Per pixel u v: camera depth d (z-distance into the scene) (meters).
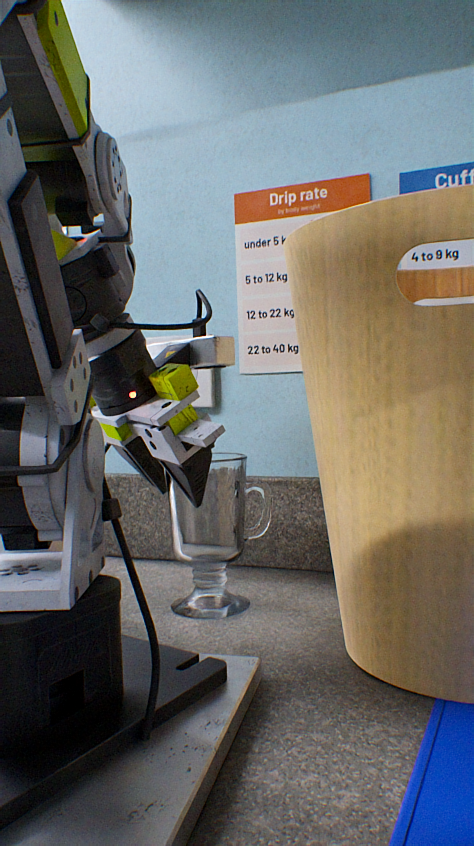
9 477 0.325
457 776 0.322
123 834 0.266
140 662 0.412
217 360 0.541
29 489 0.326
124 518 0.779
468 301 0.638
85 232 0.553
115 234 0.521
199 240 0.744
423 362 0.370
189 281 0.751
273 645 0.498
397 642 0.414
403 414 0.382
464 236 0.350
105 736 0.324
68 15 0.793
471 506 0.374
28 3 0.294
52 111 0.368
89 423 0.356
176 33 0.741
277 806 0.306
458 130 0.636
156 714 0.350
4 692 0.304
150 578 0.690
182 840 0.275
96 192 0.434
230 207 0.728
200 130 0.737
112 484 0.783
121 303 0.496
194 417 0.488
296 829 0.289
